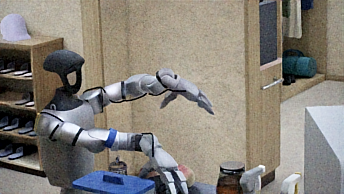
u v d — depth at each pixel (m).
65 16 5.258
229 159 4.749
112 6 4.832
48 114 2.618
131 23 4.950
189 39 4.724
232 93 4.633
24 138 5.745
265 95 4.871
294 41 7.860
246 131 4.623
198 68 4.733
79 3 5.162
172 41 4.799
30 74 5.213
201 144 4.844
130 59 5.018
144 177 2.595
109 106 4.915
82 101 2.806
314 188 3.390
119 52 4.939
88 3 4.740
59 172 2.728
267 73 4.862
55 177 2.758
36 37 5.350
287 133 6.103
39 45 5.124
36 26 5.435
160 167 2.493
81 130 2.593
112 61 4.891
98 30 4.742
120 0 4.890
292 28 7.301
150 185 2.395
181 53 4.780
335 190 2.923
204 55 4.687
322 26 7.647
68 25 5.260
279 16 6.798
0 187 5.169
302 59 7.573
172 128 4.946
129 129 5.111
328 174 3.056
